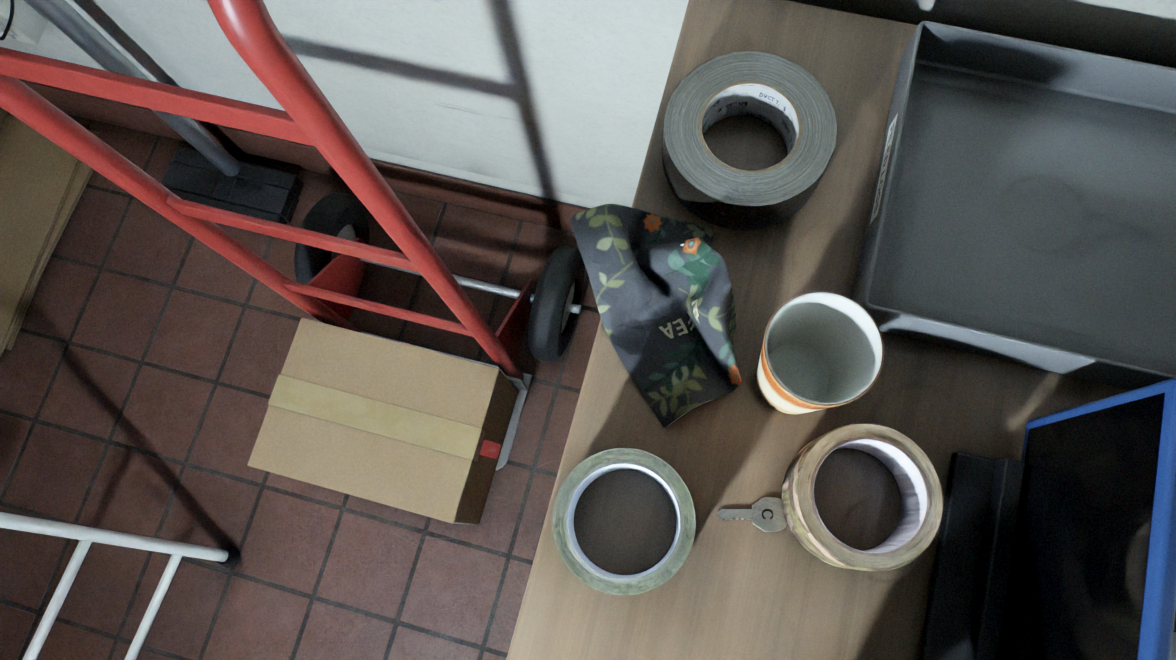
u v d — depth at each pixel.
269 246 1.486
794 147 0.611
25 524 1.072
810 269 0.637
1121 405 0.464
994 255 0.628
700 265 0.592
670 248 0.605
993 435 0.597
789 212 0.635
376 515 1.351
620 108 0.997
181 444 1.401
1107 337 0.607
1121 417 0.461
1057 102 0.657
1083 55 0.618
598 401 0.620
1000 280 0.623
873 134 0.663
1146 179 0.637
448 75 1.033
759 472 0.599
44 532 1.094
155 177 1.535
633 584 0.534
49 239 1.497
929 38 0.645
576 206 1.342
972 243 0.631
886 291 0.626
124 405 1.424
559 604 0.584
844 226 0.644
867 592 0.574
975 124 0.656
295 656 1.301
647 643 0.574
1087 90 0.654
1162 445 0.418
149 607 1.237
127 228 1.511
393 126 1.234
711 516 0.593
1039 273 0.622
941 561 0.565
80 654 1.321
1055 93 0.659
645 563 0.588
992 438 0.596
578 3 0.816
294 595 1.326
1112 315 0.611
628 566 0.588
